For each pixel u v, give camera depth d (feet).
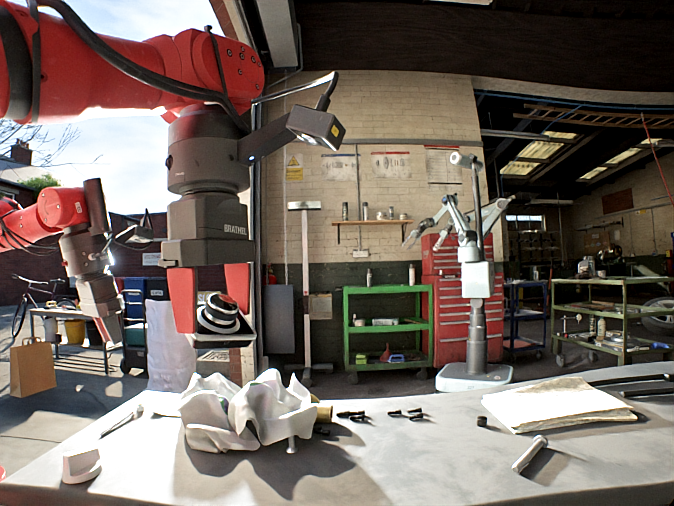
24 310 13.180
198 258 0.917
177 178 0.965
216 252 0.979
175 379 7.864
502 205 7.471
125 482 1.088
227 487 1.141
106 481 1.077
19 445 4.718
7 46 0.449
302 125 0.913
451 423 1.669
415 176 11.053
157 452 1.361
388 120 11.203
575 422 1.396
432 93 11.225
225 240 1.029
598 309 7.260
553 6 8.997
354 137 11.196
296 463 1.360
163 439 1.502
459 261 7.055
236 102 1.053
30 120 0.548
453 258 9.679
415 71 11.297
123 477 1.119
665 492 0.920
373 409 1.984
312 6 9.485
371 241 10.965
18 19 0.463
